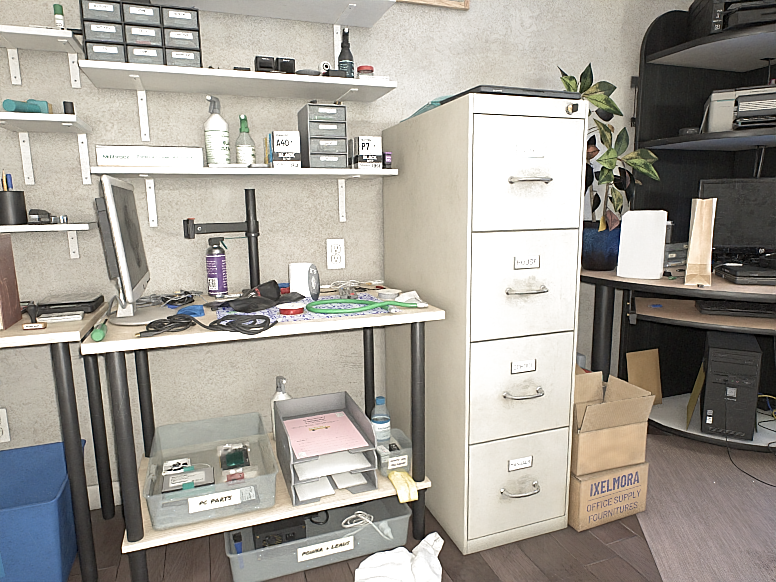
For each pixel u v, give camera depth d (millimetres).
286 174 1624
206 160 1760
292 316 1416
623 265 1982
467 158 1342
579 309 2405
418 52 1951
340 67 1781
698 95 2338
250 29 1742
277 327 1307
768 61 2225
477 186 1357
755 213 2055
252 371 1929
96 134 1639
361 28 1865
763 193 2038
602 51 2225
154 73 1461
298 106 1834
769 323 1715
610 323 2102
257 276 1805
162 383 1826
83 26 1386
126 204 1380
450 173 1437
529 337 1491
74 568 1508
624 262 1980
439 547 1567
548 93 1393
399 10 1902
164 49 1457
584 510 1630
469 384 1452
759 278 1747
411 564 1463
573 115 1423
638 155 2067
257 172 1574
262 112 1796
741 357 1976
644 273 1939
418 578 1422
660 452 2143
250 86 1636
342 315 1419
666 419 2233
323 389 2036
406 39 1928
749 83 2382
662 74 2251
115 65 1405
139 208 1714
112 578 1465
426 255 1631
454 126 1395
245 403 1939
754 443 2000
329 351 2019
